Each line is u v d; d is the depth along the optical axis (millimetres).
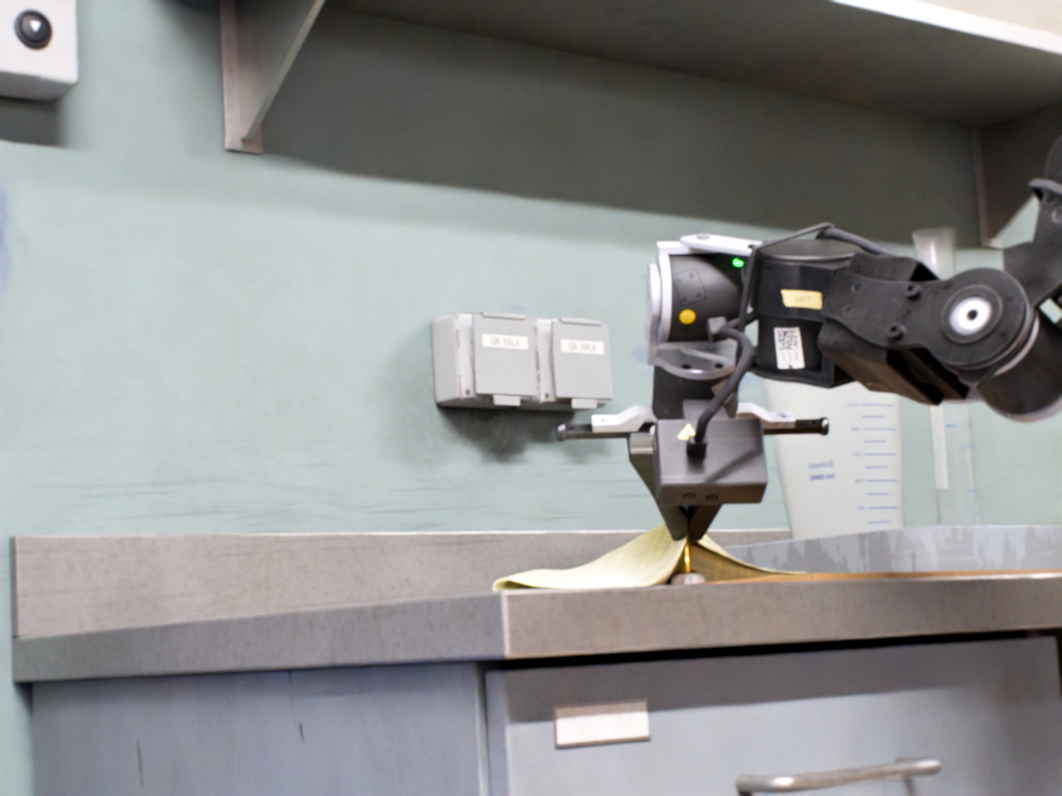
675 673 1035
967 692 1176
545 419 1804
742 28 1837
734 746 1054
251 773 1168
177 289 1587
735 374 1098
